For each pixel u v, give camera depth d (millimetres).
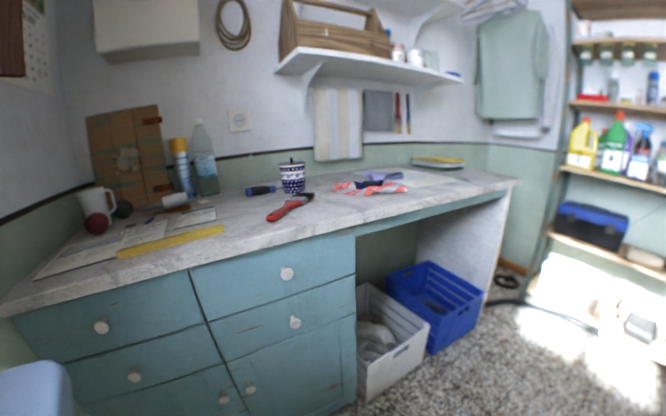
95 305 360
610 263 1172
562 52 1095
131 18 486
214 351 527
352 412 937
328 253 600
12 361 243
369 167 1285
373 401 980
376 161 1294
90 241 486
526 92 1104
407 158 1397
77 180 628
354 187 811
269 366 638
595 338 1078
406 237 1620
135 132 692
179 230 532
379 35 785
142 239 478
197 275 454
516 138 1580
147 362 447
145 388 461
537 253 1346
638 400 672
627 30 724
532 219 1626
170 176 834
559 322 1257
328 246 593
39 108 414
